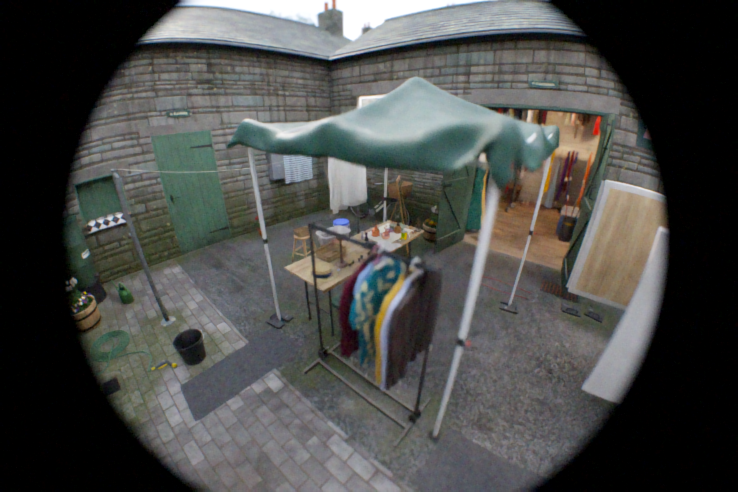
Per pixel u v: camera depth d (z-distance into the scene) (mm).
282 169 5294
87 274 2902
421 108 1674
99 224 3261
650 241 1881
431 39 3895
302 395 2142
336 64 5457
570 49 2905
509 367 2362
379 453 1718
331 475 1581
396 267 1709
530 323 2895
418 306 1434
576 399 1978
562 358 2407
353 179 4058
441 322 2956
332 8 8828
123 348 2431
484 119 958
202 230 4564
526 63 3343
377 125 1561
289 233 5267
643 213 1872
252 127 2002
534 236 5148
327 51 5887
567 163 6069
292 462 1648
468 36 3610
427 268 1350
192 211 4351
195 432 1773
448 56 3987
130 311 3003
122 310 3006
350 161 1463
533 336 2708
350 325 1621
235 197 4881
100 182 3302
